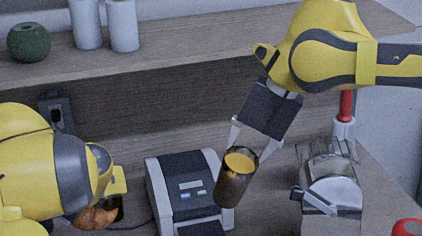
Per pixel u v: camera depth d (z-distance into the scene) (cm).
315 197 135.1
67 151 69.4
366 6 163.7
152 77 169.1
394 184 172.0
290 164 183.1
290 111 104.7
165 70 169.1
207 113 180.0
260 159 111.9
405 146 210.0
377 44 80.5
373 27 149.4
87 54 140.8
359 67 81.2
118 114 172.1
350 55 82.5
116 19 136.4
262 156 111.5
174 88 172.7
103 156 108.8
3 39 151.6
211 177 154.8
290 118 105.3
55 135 72.0
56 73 131.8
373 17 155.8
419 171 218.2
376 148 206.8
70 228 159.9
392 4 179.3
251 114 106.7
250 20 157.3
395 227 133.3
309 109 189.5
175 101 175.0
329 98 189.4
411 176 218.4
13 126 75.9
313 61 85.0
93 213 138.1
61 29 156.2
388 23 151.5
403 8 181.1
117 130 174.7
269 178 176.9
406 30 149.9
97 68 133.3
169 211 148.0
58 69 133.7
